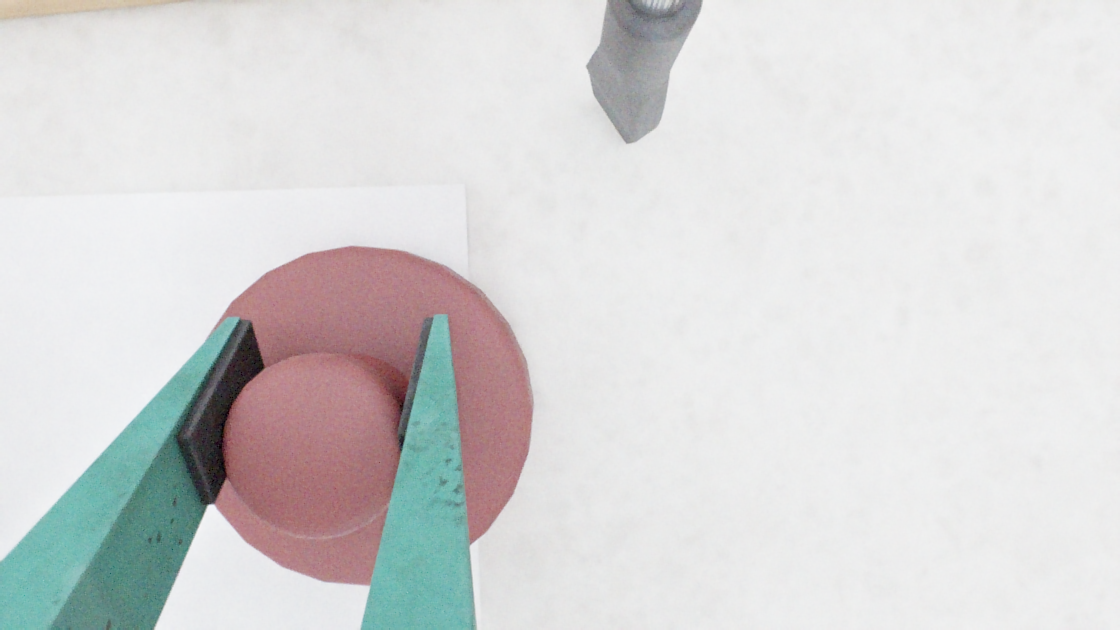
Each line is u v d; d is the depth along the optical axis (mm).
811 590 186
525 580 185
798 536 185
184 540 128
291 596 184
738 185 181
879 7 180
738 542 185
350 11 179
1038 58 180
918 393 184
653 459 184
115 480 115
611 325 183
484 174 181
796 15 180
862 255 182
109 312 181
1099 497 185
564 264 182
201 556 184
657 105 145
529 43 180
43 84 180
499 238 182
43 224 180
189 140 180
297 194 180
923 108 181
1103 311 183
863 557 185
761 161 181
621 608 186
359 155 181
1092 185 182
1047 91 181
